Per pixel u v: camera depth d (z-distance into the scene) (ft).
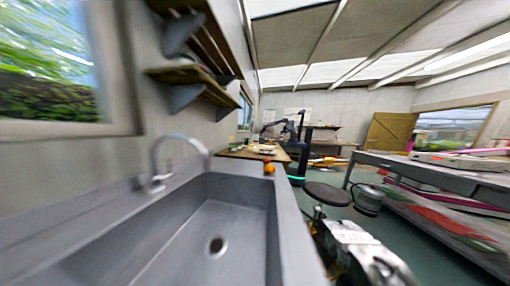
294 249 0.686
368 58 5.984
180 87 1.452
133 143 1.216
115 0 1.062
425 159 3.123
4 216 0.631
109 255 0.785
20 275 0.521
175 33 1.319
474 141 6.111
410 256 2.502
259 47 5.444
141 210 0.972
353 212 3.843
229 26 3.114
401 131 9.179
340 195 2.607
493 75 5.802
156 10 1.211
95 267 0.722
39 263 0.568
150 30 1.249
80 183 0.896
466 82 6.596
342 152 10.947
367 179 6.757
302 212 3.500
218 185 1.940
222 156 3.098
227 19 2.954
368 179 6.763
